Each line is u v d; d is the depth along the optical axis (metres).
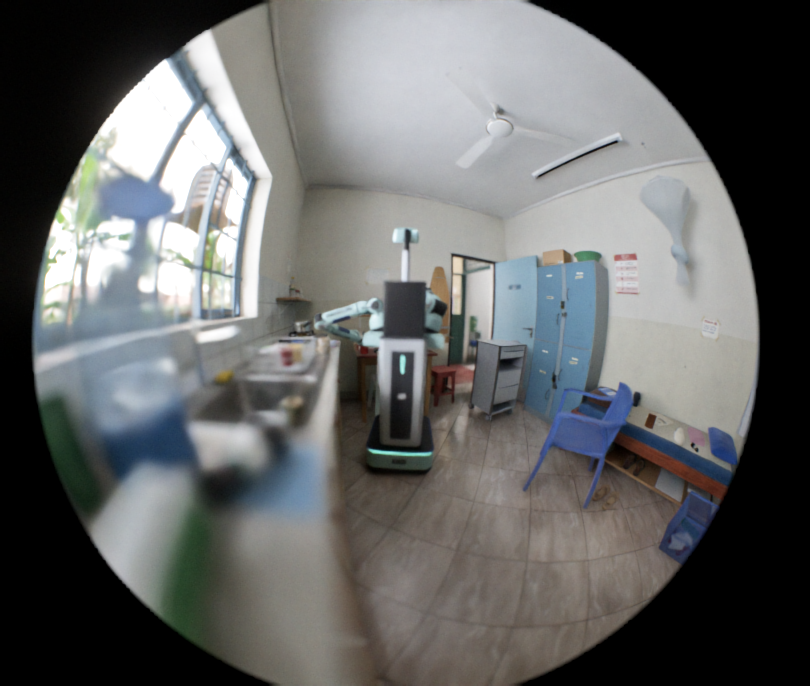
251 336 1.142
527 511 0.854
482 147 1.094
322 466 0.335
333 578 0.128
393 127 1.196
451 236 2.725
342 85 0.658
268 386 0.795
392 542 0.773
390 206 2.455
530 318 2.375
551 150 1.030
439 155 1.583
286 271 1.909
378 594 0.447
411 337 1.218
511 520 0.822
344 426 2.011
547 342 1.941
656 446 0.487
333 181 2.095
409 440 1.308
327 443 0.411
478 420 2.141
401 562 0.642
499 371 1.994
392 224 2.506
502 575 0.469
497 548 0.650
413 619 0.306
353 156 1.622
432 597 0.423
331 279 2.445
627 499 0.521
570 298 1.602
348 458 1.514
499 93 0.610
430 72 0.546
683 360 0.531
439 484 1.240
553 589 0.262
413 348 1.211
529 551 0.562
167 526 0.053
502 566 0.525
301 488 0.269
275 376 0.810
